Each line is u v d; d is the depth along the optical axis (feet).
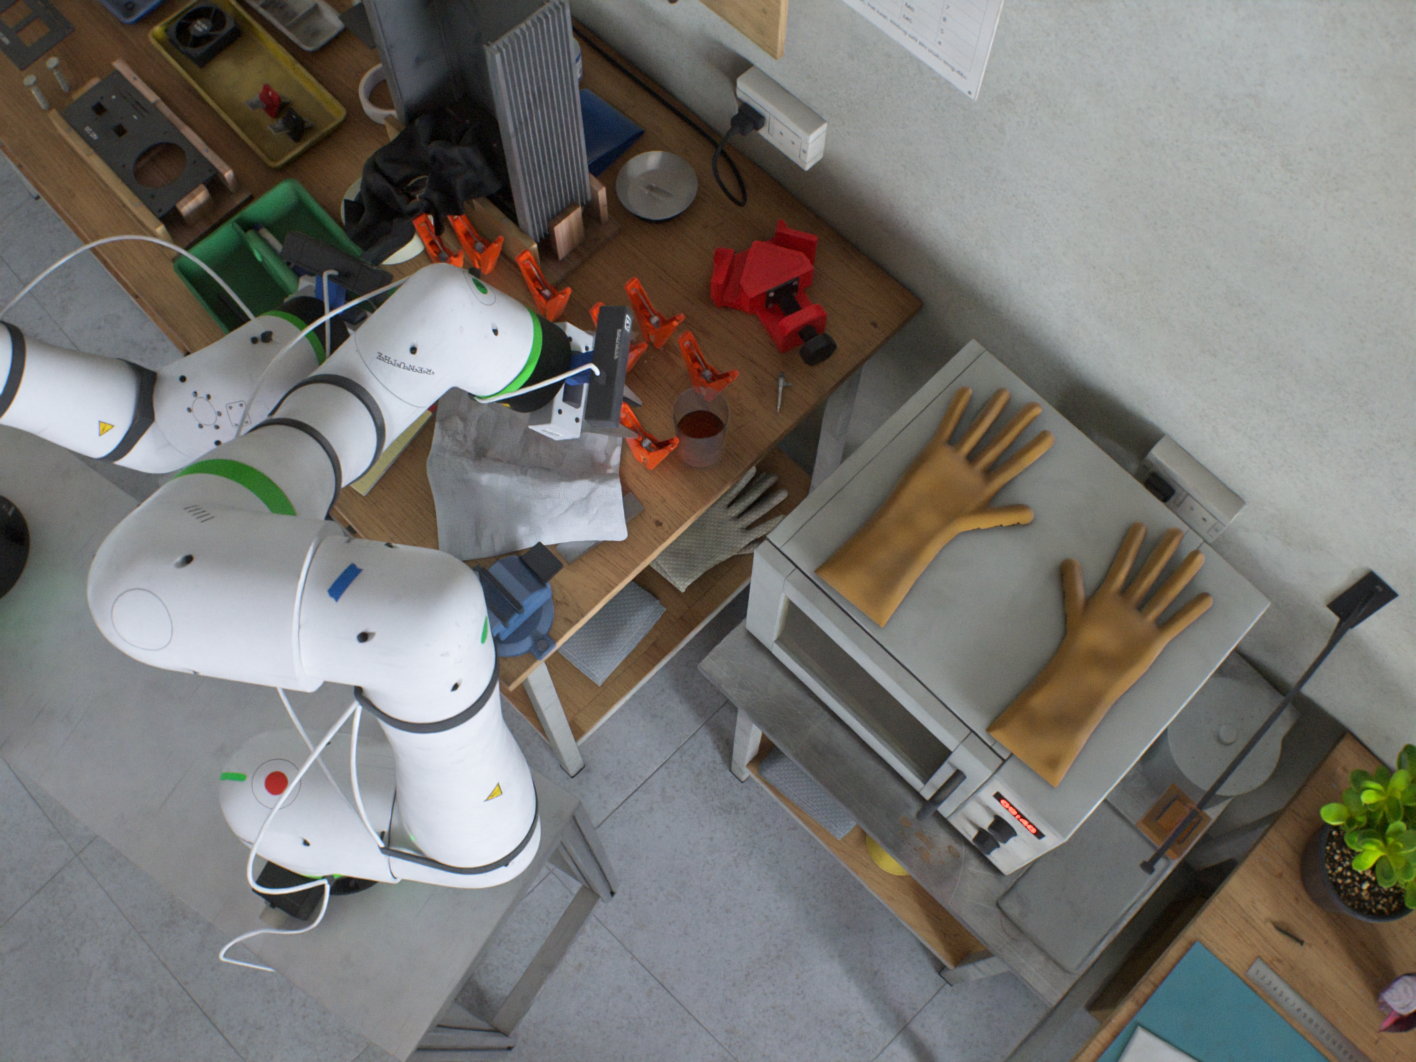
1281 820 5.380
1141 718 4.690
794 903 7.680
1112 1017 5.130
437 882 4.353
